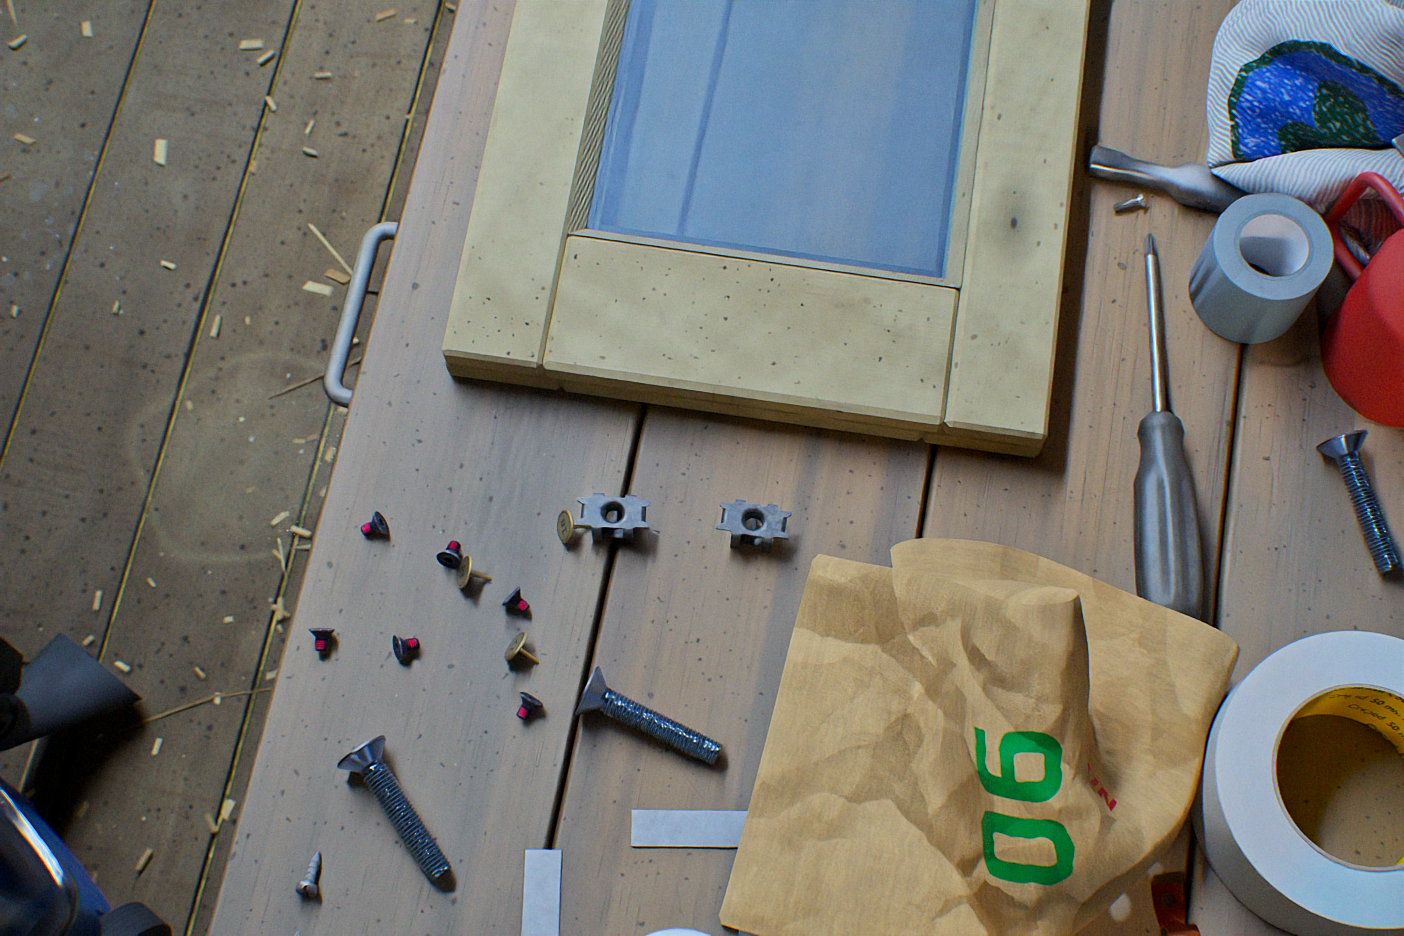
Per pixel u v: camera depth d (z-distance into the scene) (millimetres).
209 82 1968
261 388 1856
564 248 950
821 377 925
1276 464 942
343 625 911
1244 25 957
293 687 900
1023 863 829
